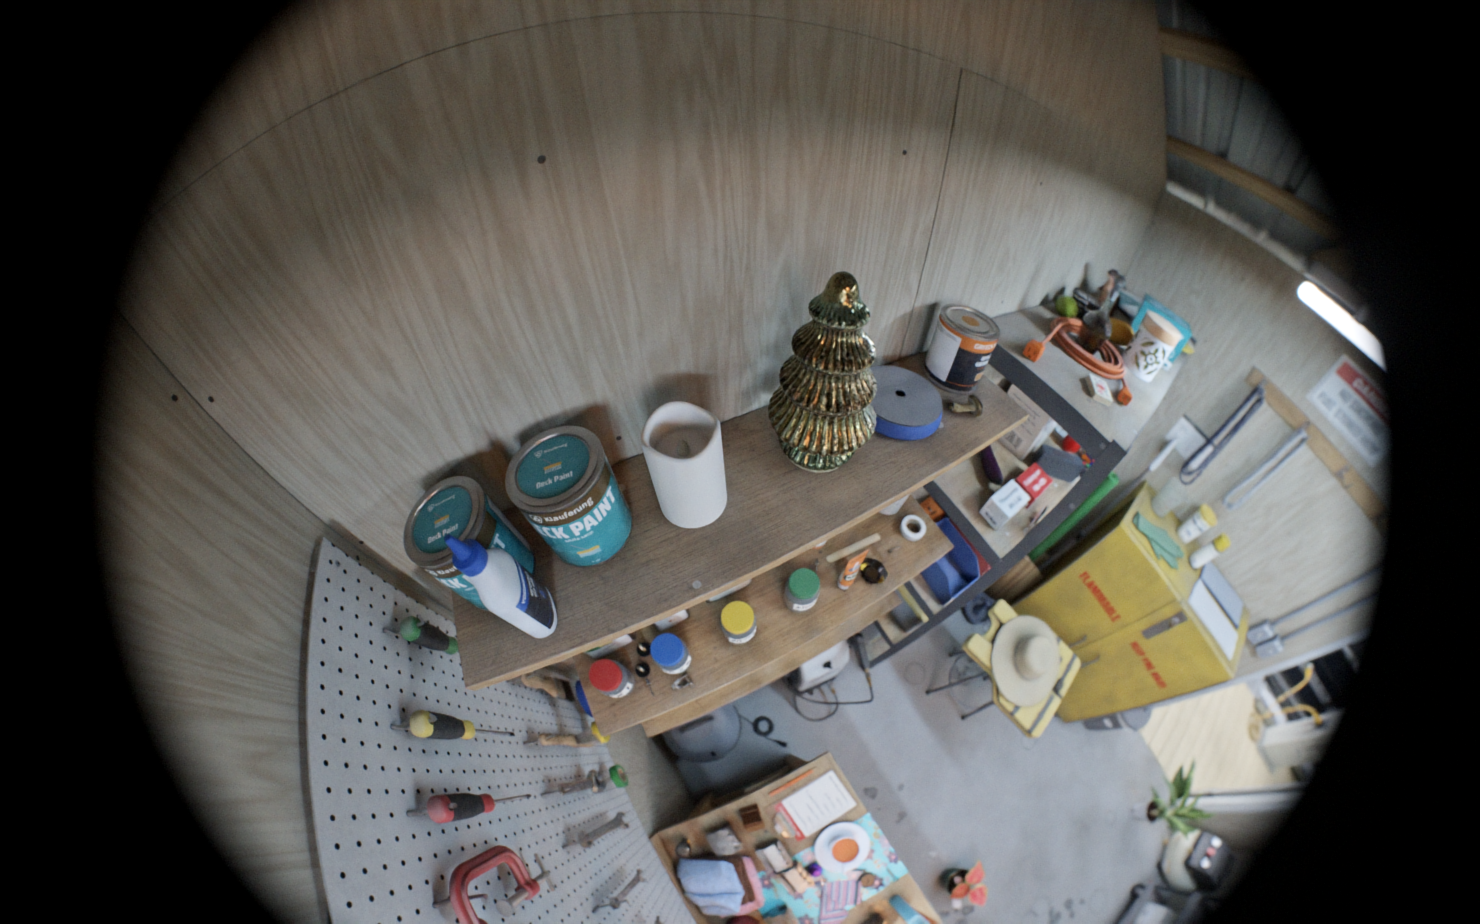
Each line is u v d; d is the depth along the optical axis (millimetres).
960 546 1210
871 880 682
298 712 171
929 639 1986
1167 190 711
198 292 106
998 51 259
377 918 99
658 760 1377
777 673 1080
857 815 833
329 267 181
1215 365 755
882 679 1867
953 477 973
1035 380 586
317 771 147
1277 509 596
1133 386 580
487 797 302
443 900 165
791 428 443
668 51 199
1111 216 648
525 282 297
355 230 178
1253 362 604
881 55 248
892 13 210
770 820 842
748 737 1710
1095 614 1244
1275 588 601
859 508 464
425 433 338
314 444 259
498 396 362
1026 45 253
